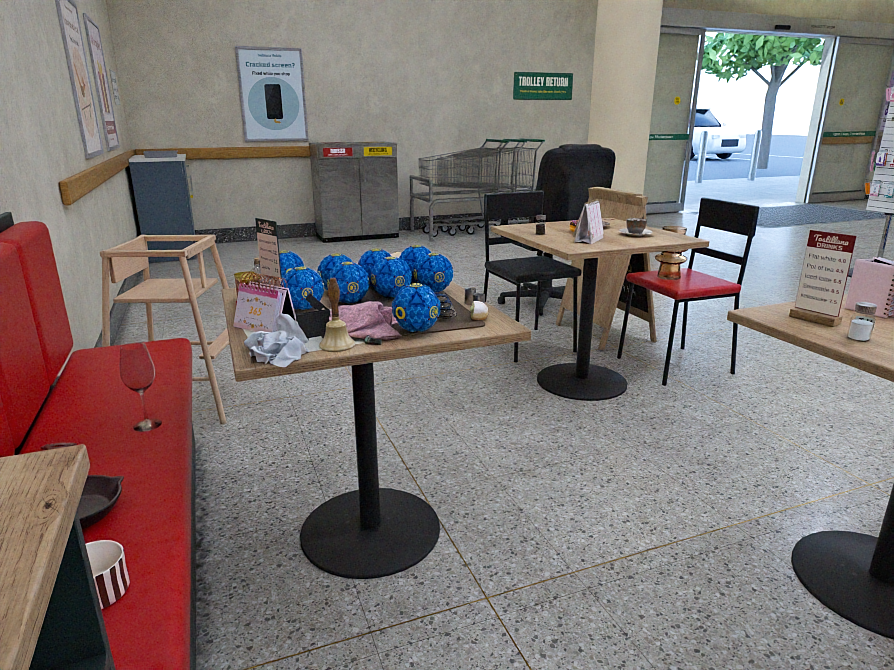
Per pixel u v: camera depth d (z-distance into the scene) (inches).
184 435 62.94
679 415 105.51
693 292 112.39
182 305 169.34
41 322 71.19
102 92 176.23
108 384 74.36
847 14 337.39
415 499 81.50
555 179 144.44
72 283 110.59
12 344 60.46
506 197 133.82
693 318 156.66
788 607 64.02
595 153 144.71
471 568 69.75
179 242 221.96
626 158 181.70
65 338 81.05
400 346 55.01
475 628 61.53
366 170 250.90
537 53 280.51
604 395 111.97
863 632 60.87
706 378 120.48
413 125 270.29
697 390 115.18
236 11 232.66
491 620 62.50
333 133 259.15
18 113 90.71
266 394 114.20
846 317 62.53
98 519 48.30
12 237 68.13
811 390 114.99
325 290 73.16
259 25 236.86
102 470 56.08
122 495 52.33
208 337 144.30
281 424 102.92
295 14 240.14
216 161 246.26
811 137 359.38
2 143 81.43
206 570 69.60
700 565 70.08
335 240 256.46
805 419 103.94
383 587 66.97
